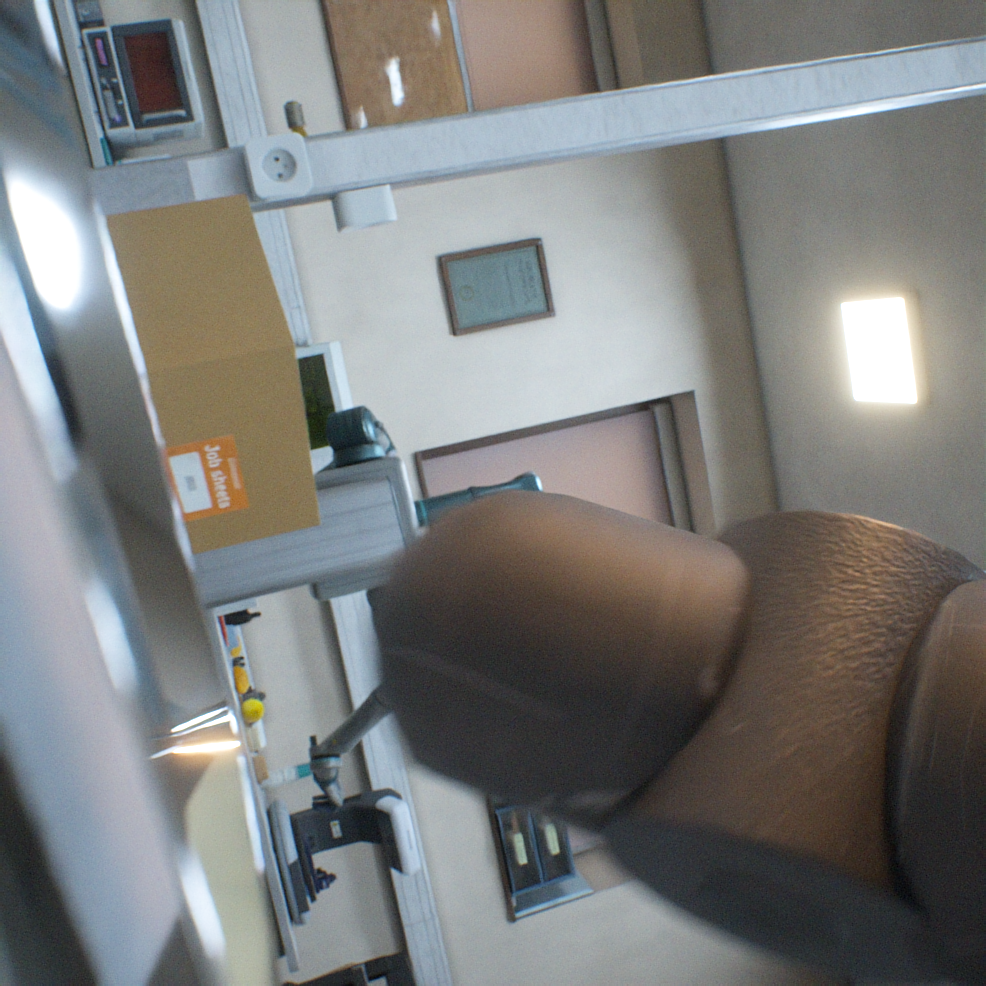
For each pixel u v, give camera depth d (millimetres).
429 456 3734
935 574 77
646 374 3599
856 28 2803
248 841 330
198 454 979
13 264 244
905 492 3052
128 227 1028
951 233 2635
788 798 68
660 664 74
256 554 2100
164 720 334
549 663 76
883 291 2942
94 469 306
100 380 302
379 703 86
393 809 3054
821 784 68
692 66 3532
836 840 66
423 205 3350
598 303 3530
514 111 1384
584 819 78
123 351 303
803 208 3219
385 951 3566
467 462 3712
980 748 65
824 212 3122
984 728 65
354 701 3392
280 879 2948
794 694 72
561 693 76
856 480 3276
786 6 3073
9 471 123
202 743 363
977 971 66
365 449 2335
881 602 75
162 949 164
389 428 3393
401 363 3382
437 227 3369
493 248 3407
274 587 2109
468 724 78
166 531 331
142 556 329
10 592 131
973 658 68
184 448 969
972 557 2835
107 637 126
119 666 129
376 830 3205
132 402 310
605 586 78
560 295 3494
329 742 2700
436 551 83
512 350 3471
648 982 3835
